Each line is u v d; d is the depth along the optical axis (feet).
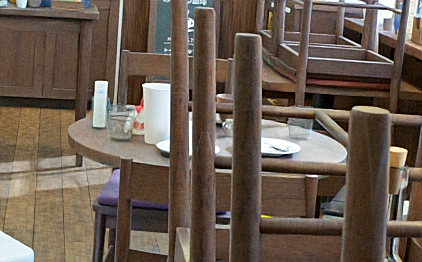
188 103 5.086
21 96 21.947
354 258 2.034
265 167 4.001
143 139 8.646
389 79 12.131
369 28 13.094
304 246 5.267
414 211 5.272
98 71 21.977
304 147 8.786
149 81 22.389
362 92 12.254
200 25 3.846
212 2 22.490
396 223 3.280
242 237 3.196
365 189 1.994
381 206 2.008
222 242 5.241
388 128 1.980
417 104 14.031
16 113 21.473
